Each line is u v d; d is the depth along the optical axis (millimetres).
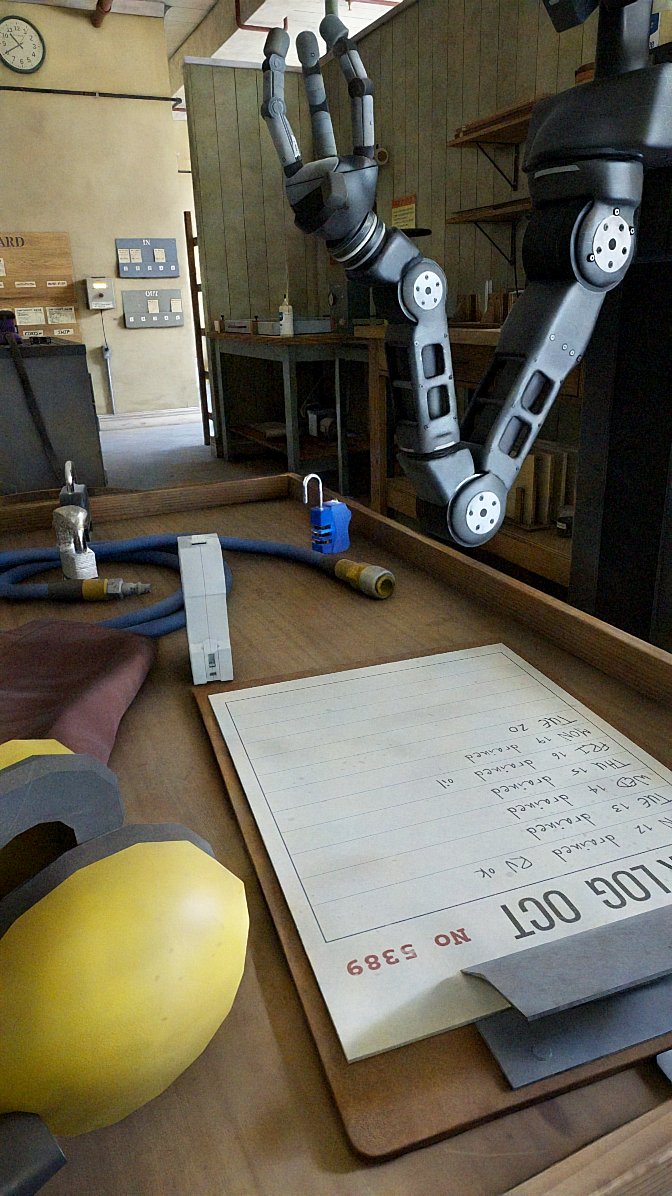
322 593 684
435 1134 236
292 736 450
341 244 786
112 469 5188
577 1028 266
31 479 3572
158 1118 247
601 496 1187
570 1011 272
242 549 780
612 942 279
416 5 3820
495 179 3505
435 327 852
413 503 3377
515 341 946
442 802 387
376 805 386
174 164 6429
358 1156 232
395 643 580
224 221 5025
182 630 616
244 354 4650
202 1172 231
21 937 225
